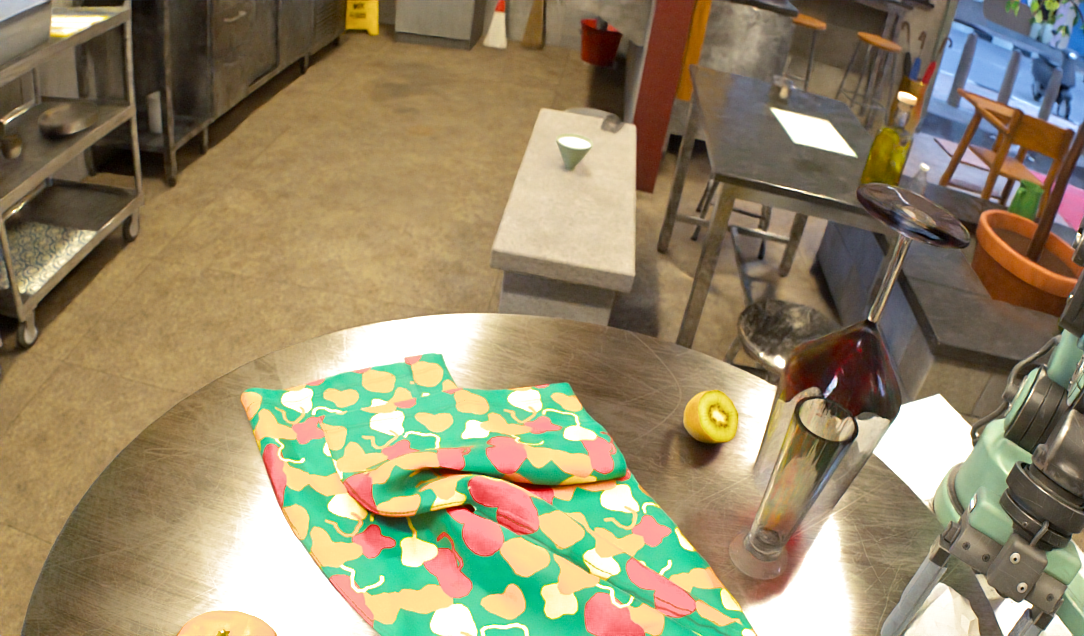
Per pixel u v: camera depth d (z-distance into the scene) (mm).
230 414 565
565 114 2779
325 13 4227
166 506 482
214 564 452
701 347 2482
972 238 2688
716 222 1880
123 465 502
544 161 2394
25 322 1951
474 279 2624
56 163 1930
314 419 573
